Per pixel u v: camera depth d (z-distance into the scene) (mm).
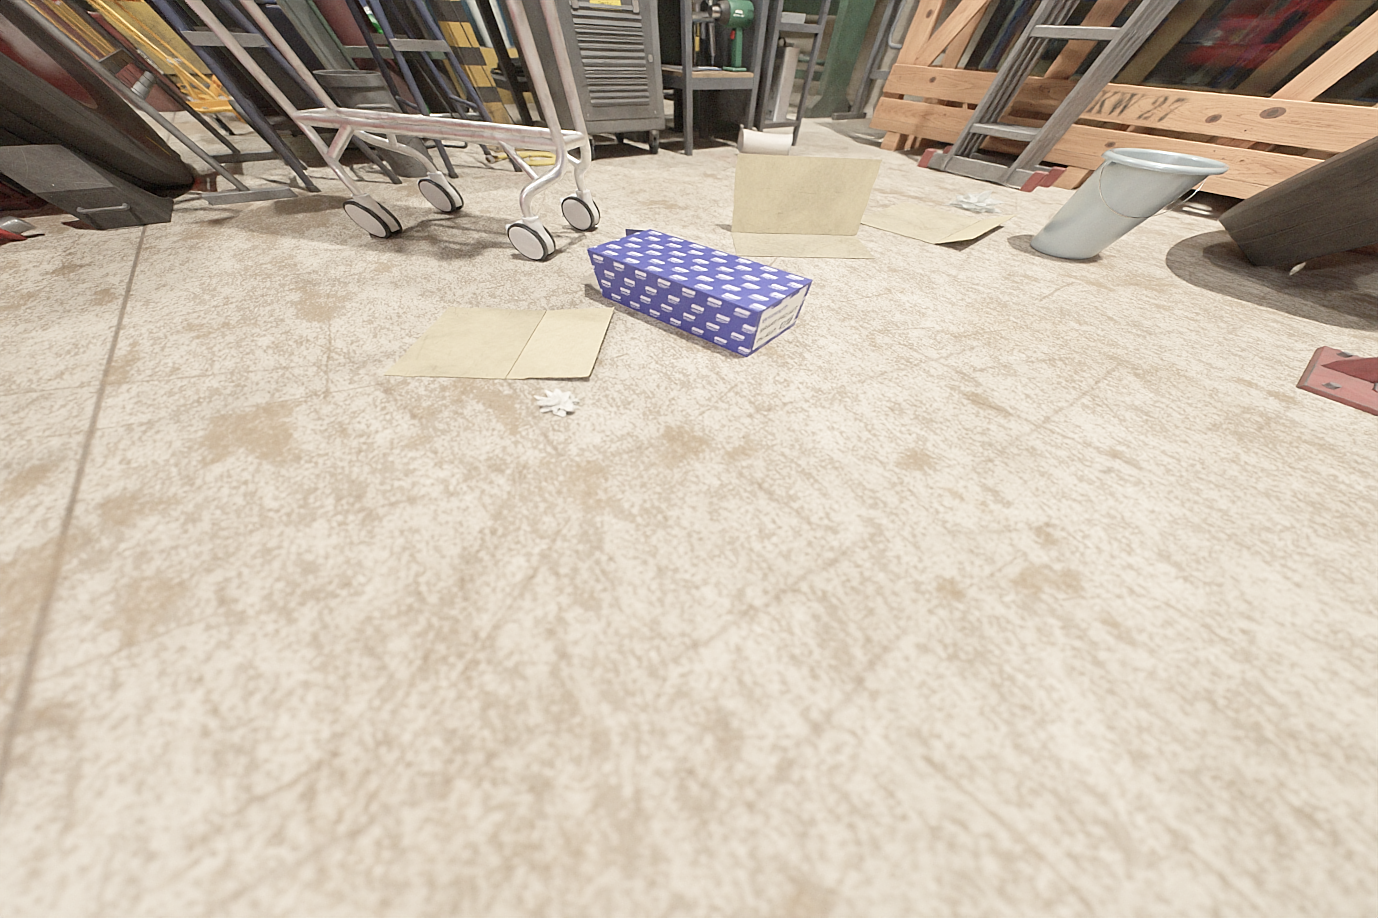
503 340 640
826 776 281
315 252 845
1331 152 1083
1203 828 270
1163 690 328
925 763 288
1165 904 245
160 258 794
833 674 326
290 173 1235
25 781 261
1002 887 247
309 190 1108
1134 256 1040
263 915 227
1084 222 912
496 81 1595
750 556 396
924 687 322
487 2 1299
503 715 297
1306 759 299
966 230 1094
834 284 844
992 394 599
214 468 443
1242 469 511
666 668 324
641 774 277
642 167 1478
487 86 1387
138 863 239
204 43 821
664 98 2108
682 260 631
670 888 241
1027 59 1304
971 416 561
